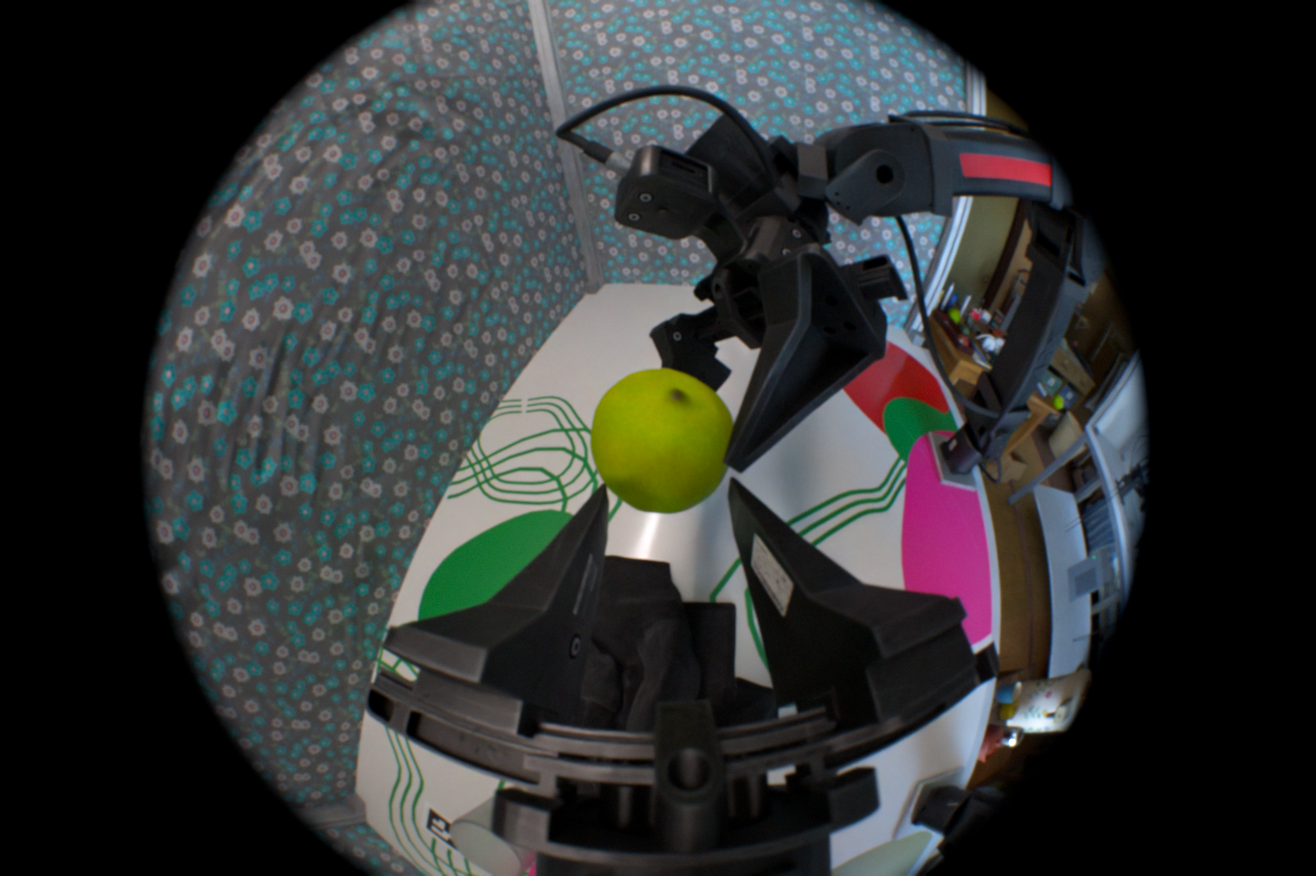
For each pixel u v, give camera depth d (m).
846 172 0.087
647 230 0.138
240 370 0.072
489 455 0.391
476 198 0.268
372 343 0.214
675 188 0.100
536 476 0.362
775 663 0.068
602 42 0.160
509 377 0.459
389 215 0.169
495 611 0.053
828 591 0.054
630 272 0.615
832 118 0.205
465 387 0.369
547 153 0.342
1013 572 0.633
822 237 0.133
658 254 0.559
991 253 0.747
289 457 0.139
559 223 0.459
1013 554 0.682
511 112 0.224
